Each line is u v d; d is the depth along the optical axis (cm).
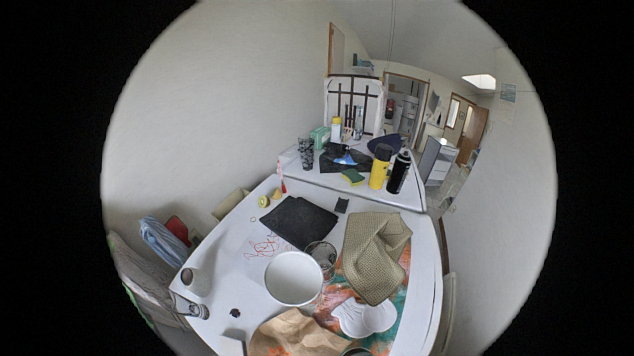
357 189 55.8
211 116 34.8
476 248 66.6
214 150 41.3
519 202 28.4
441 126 293.2
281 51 48.6
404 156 44.4
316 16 49.2
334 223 39.6
